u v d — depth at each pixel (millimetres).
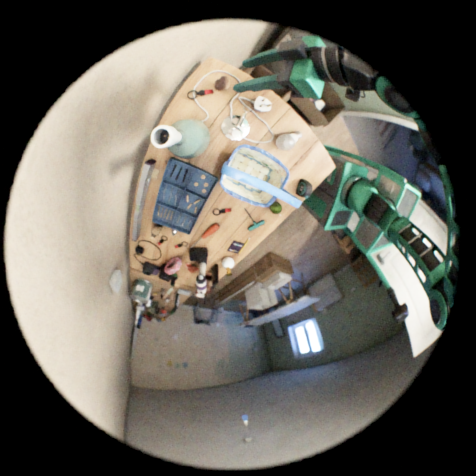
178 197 454
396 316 198
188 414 677
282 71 54
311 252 2071
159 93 149
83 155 92
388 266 576
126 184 337
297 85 63
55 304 80
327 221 577
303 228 1636
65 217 109
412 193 225
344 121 585
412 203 246
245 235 636
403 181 172
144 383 1273
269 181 406
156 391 1220
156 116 232
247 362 2972
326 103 475
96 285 309
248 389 1736
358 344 1538
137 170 363
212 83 178
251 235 639
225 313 3880
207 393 1574
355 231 554
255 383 2083
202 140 249
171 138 140
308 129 289
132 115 142
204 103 229
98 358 238
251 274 2084
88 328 220
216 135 314
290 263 2146
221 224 574
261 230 621
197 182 423
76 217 145
